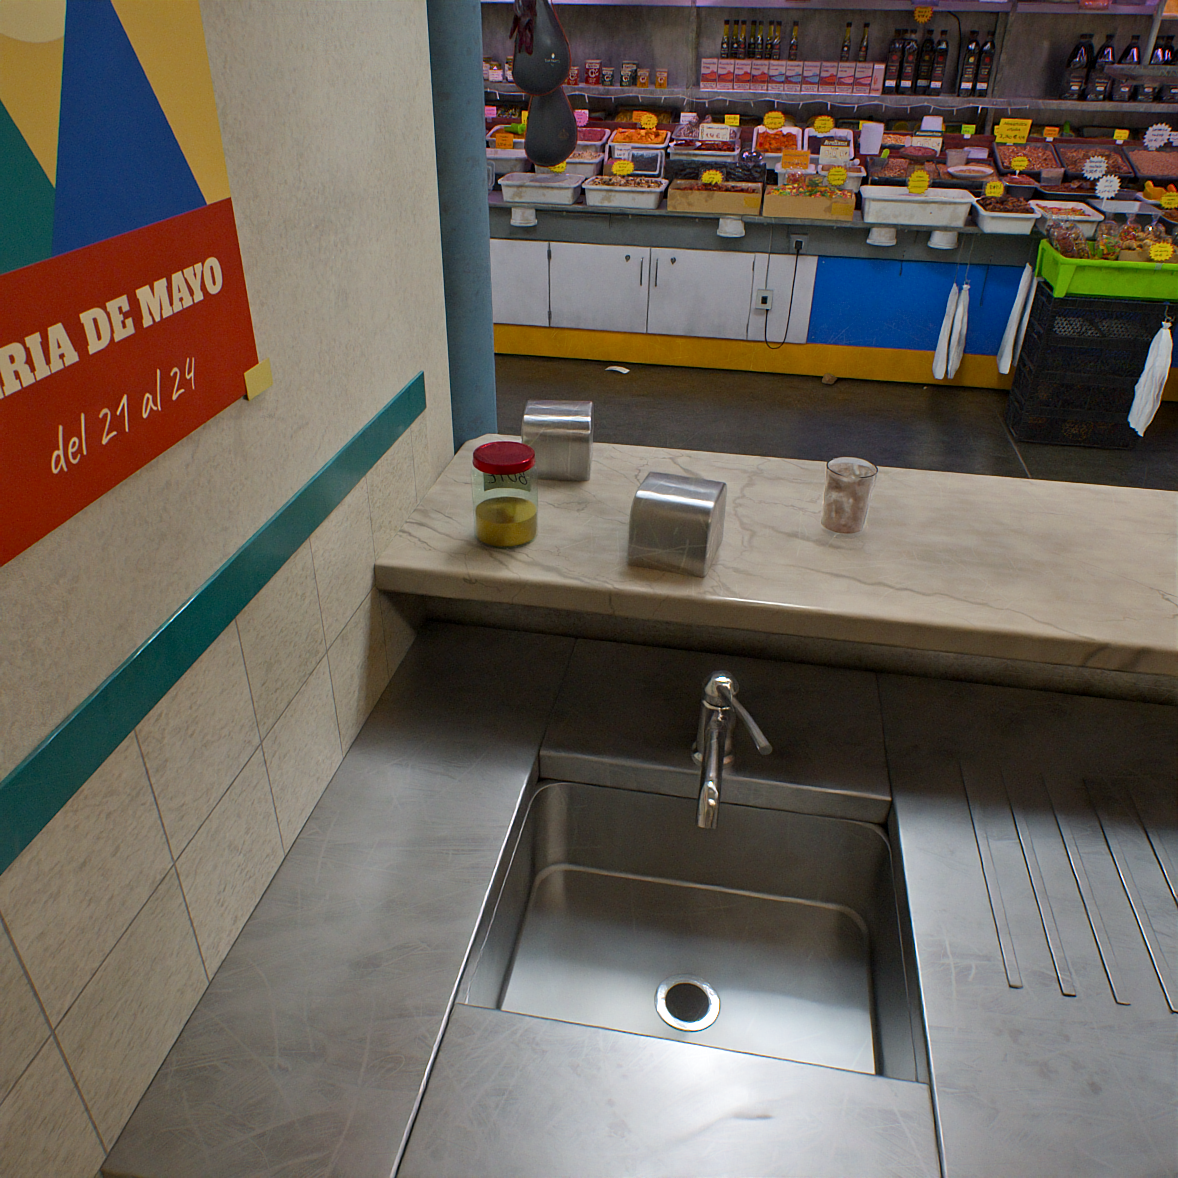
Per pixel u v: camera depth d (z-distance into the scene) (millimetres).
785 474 1355
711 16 5300
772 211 4526
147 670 700
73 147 574
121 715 675
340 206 949
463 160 1251
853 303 4776
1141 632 1022
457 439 1433
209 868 823
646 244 4793
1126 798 1063
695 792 1102
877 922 1071
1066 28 5046
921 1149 731
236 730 844
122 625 675
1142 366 4042
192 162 694
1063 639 1016
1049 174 4671
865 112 5414
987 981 859
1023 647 1028
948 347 4631
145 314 659
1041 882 954
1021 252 4511
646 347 5074
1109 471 4039
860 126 5160
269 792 921
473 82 1224
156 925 751
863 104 5108
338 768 1085
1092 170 4655
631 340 5069
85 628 636
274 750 922
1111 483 3936
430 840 993
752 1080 776
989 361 4802
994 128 5277
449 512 1238
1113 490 1327
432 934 893
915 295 4705
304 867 960
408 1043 799
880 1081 777
